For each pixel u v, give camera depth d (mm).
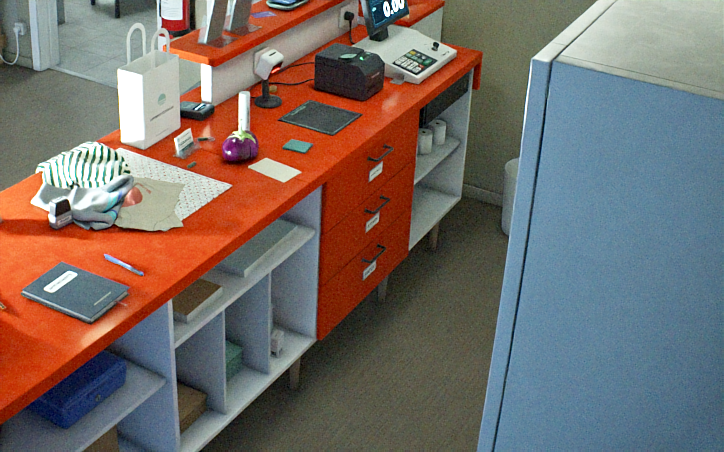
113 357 2612
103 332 2326
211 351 2933
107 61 6258
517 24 4437
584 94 908
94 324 2352
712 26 1020
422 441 3278
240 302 3143
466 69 3959
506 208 4482
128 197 2841
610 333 971
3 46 6162
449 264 4294
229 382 3149
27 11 5991
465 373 3618
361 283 3564
